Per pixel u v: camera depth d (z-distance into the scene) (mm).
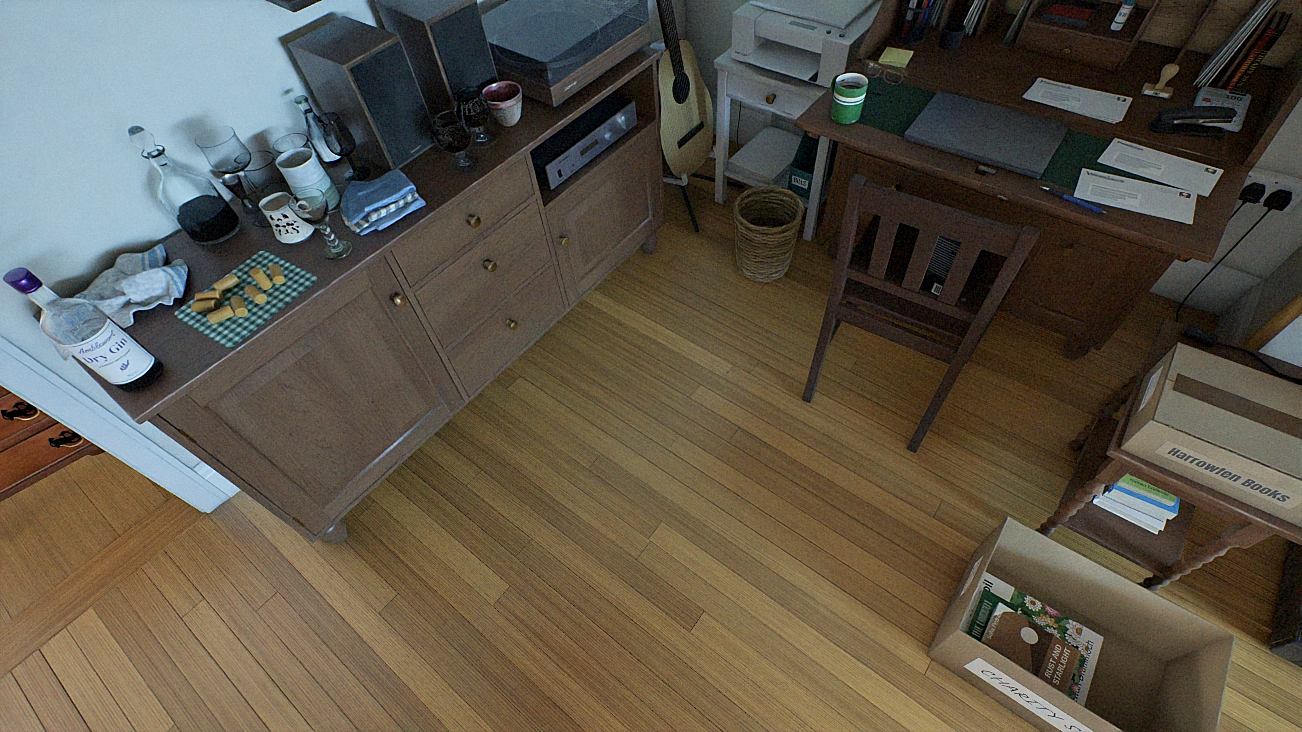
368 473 1732
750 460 1903
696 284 2365
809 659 1562
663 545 1759
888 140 1570
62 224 1330
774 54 2068
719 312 2272
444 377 1795
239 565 1805
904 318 1620
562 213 1875
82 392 1495
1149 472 1264
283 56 1506
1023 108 1610
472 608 1688
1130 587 1412
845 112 1595
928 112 1591
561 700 1541
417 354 1668
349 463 1659
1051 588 1589
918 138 1536
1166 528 1536
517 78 1699
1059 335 2115
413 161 1606
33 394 1417
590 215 1992
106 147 1327
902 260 1739
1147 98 1598
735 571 1703
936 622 1596
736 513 1803
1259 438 1156
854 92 1549
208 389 1259
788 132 2643
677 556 1738
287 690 1597
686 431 1978
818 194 2285
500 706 1542
